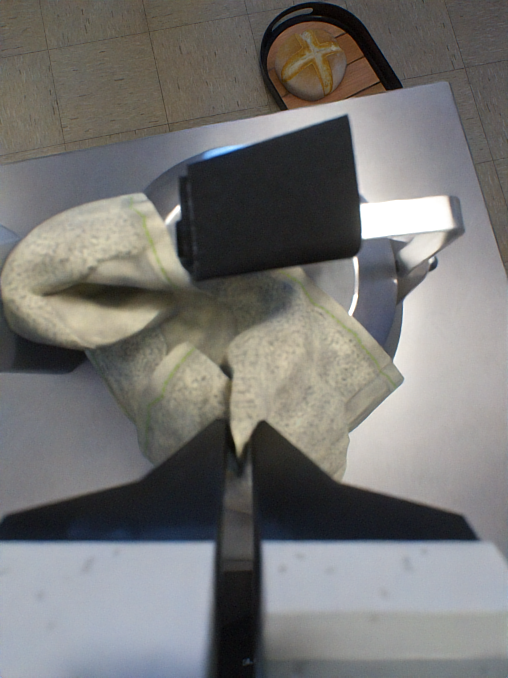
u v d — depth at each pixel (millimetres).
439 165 293
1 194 284
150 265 119
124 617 55
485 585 61
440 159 294
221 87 1229
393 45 1258
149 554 64
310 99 1192
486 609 57
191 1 1261
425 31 1266
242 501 169
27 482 261
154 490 82
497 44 1266
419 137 296
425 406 273
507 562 262
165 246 118
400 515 75
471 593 59
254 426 115
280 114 295
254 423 114
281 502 79
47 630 54
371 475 266
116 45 1238
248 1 1265
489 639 60
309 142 104
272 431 115
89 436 265
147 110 1214
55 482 262
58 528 71
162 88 1224
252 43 1248
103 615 55
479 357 277
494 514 265
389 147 294
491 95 1245
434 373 275
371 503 79
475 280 284
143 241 118
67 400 268
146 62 1233
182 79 1229
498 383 275
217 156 113
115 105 1214
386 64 1186
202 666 50
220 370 128
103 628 54
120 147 290
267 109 1223
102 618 55
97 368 194
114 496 80
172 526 72
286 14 1207
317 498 80
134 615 56
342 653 60
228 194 110
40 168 287
